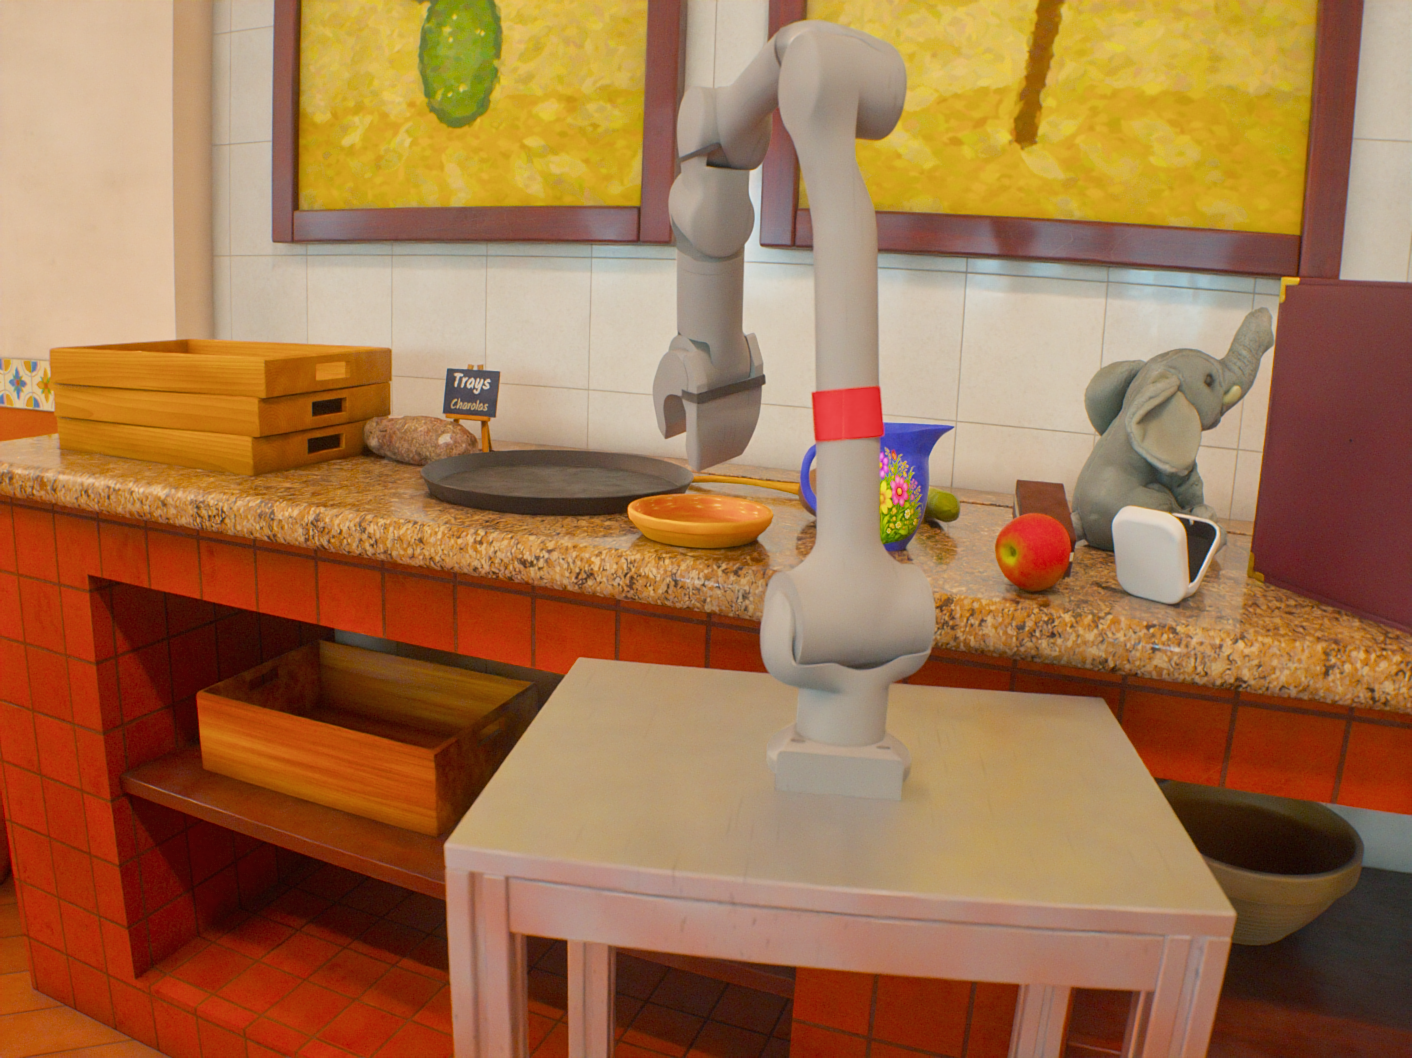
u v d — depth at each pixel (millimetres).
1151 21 1322
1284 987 1147
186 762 1601
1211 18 1295
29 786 1605
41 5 1923
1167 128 1340
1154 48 1327
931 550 1148
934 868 627
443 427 1502
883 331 1548
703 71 1576
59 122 1952
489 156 1705
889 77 705
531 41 1644
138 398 1464
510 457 1538
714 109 896
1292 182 1295
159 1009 1580
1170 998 592
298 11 1785
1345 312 956
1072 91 1375
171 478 1361
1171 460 1112
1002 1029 1067
